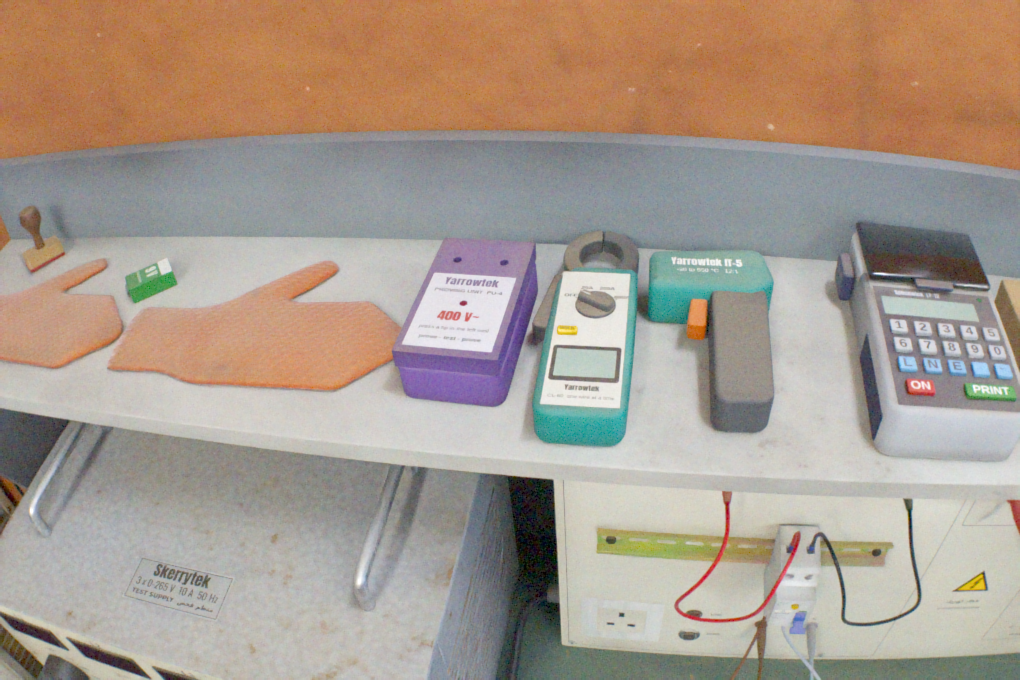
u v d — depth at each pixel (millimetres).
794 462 492
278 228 739
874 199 596
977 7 484
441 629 586
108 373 619
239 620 594
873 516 627
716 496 643
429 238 715
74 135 731
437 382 550
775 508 641
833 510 630
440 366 540
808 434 508
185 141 708
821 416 518
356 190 694
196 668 561
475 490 679
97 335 644
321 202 710
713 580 729
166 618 596
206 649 574
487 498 729
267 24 619
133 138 722
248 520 671
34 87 696
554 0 567
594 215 666
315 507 677
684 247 669
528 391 564
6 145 754
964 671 758
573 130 640
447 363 536
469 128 657
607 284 593
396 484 642
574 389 516
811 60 553
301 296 670
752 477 489
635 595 770
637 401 547
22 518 683
